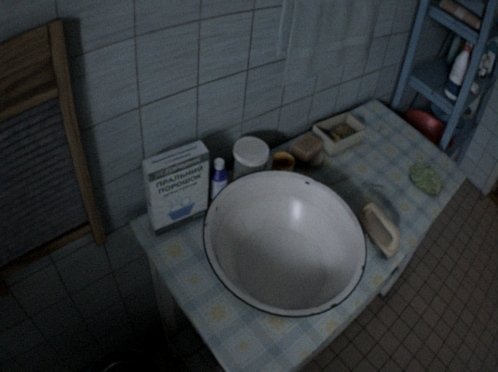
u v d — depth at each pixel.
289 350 0.679
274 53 0.898
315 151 1.051
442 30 1.596
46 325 0.881
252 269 0.805
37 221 0.660
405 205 0.993
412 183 1.065
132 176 0.820
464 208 2.165
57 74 0.521
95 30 0.557
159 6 0.614
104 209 0.815
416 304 1.637
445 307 1.623
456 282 1.736
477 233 2.010
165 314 1.108
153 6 0.606
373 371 1.390
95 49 0.579
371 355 1.446
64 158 0.633
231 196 0.826
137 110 0.725
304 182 0.866
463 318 1.571
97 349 1.133
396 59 1.391
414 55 1.383
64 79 0.536
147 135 0.782
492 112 2.021
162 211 0.803
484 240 1.970
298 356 0.671
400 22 1.239
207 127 0.897
